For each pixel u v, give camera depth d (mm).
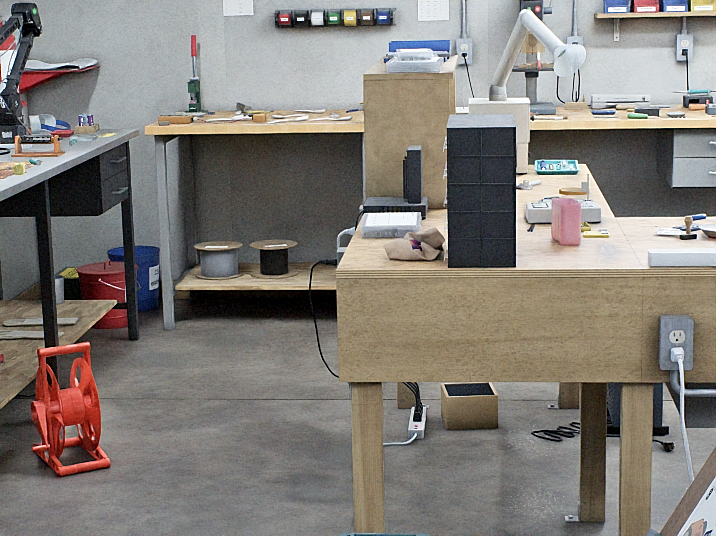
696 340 3175
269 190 6780
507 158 3151
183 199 6823
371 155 4008
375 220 3671
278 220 6806
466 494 4226
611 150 6612
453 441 4708
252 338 6115
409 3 6552
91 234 6894
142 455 4637
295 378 5490
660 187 6628
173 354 5880
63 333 5498
